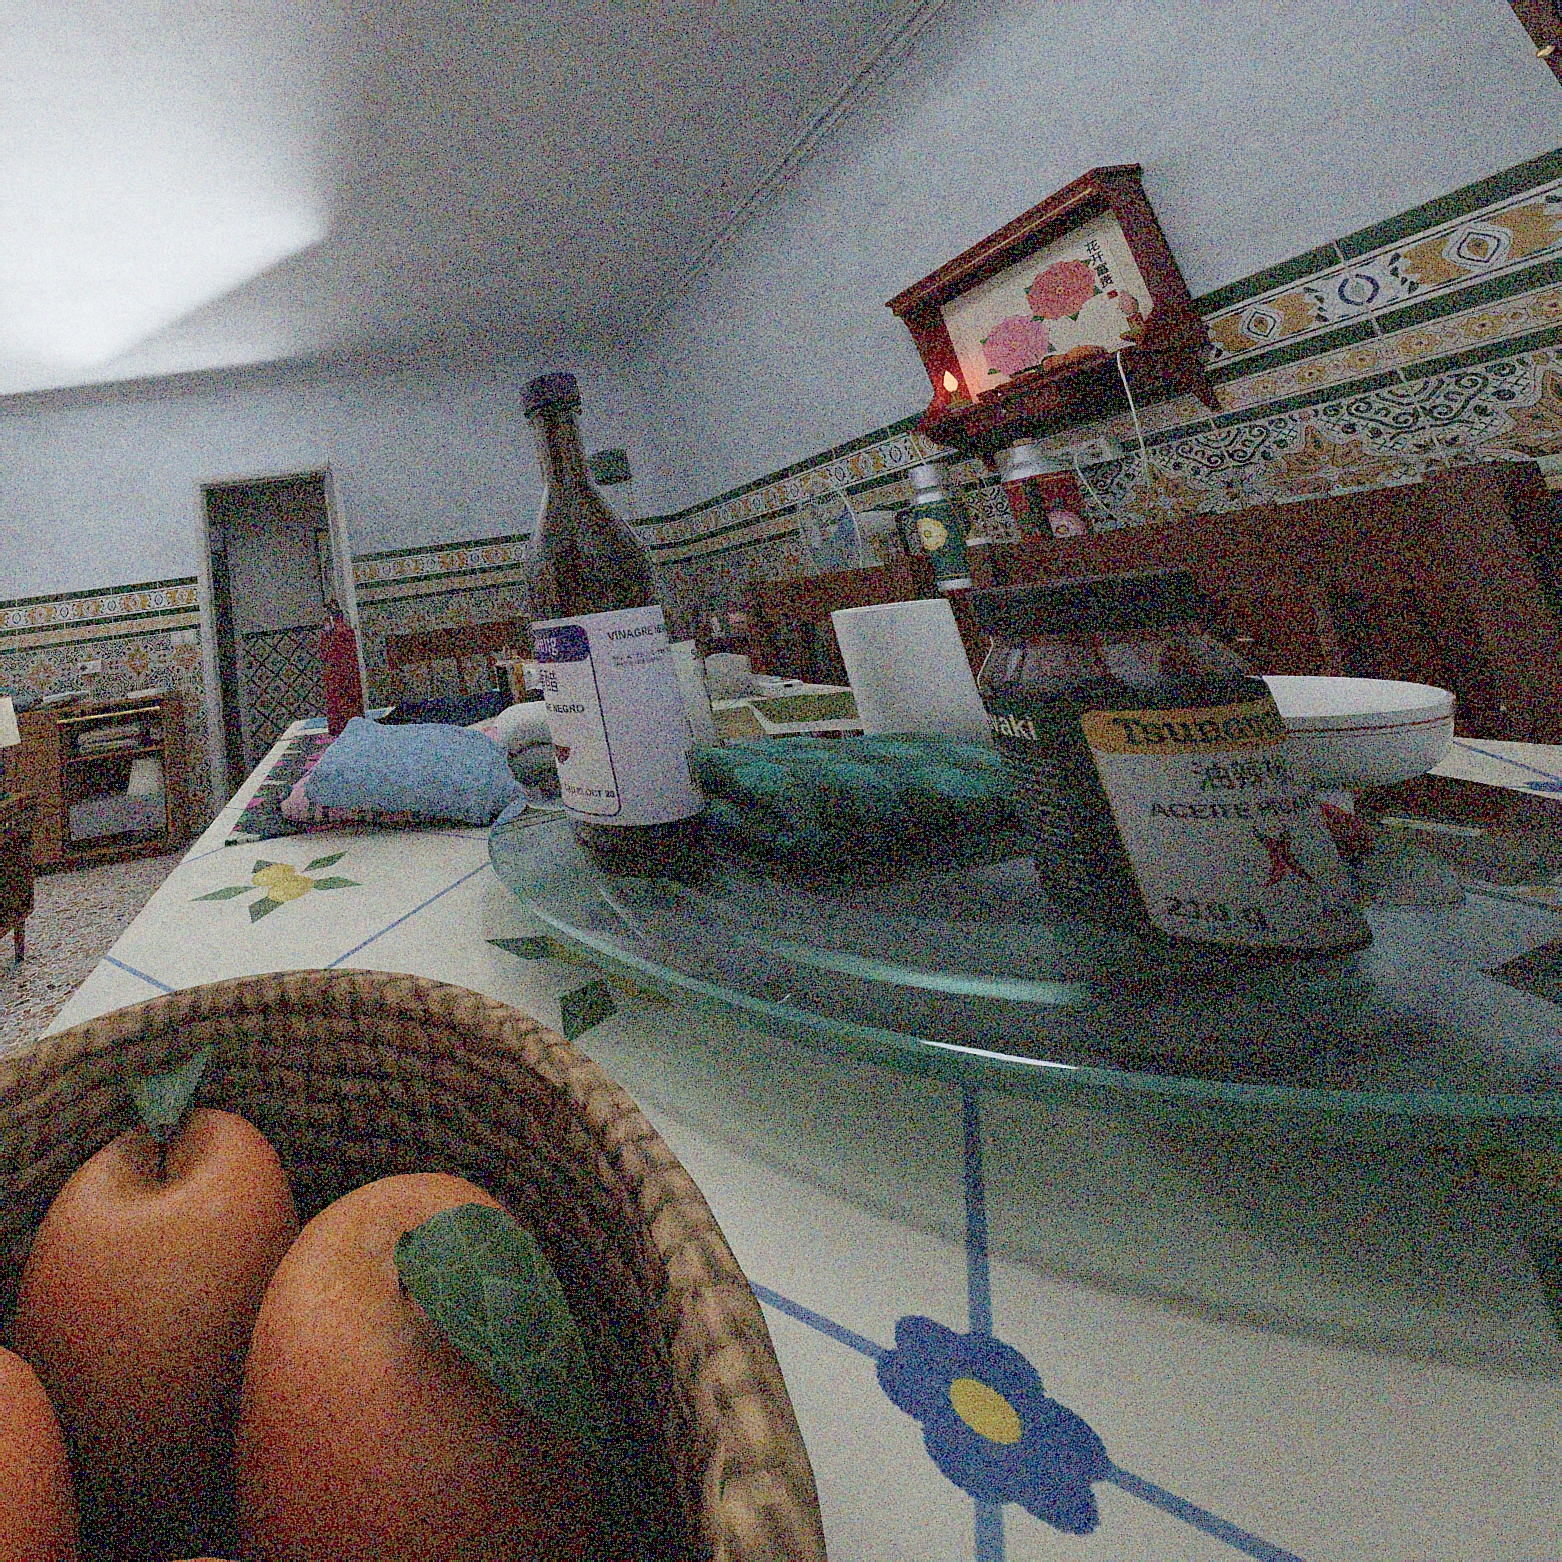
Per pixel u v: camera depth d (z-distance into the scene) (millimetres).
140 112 2077
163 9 1765
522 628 1755
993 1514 109
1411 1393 117
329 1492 91
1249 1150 167
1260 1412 117
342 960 334
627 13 1967
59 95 1978
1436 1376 119
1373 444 1294
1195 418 1555
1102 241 1682
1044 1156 173
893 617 443
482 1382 97
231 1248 128
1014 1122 184
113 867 3141
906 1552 107
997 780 300
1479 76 1136
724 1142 191
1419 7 1187
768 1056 223
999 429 1860
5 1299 154
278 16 1828
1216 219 1484
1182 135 1524
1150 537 657
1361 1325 128
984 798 290
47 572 3828
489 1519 88
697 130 2500
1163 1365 126
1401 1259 138
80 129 2110
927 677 430
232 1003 193
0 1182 160
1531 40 1084
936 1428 121
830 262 2597
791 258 2804
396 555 3919
